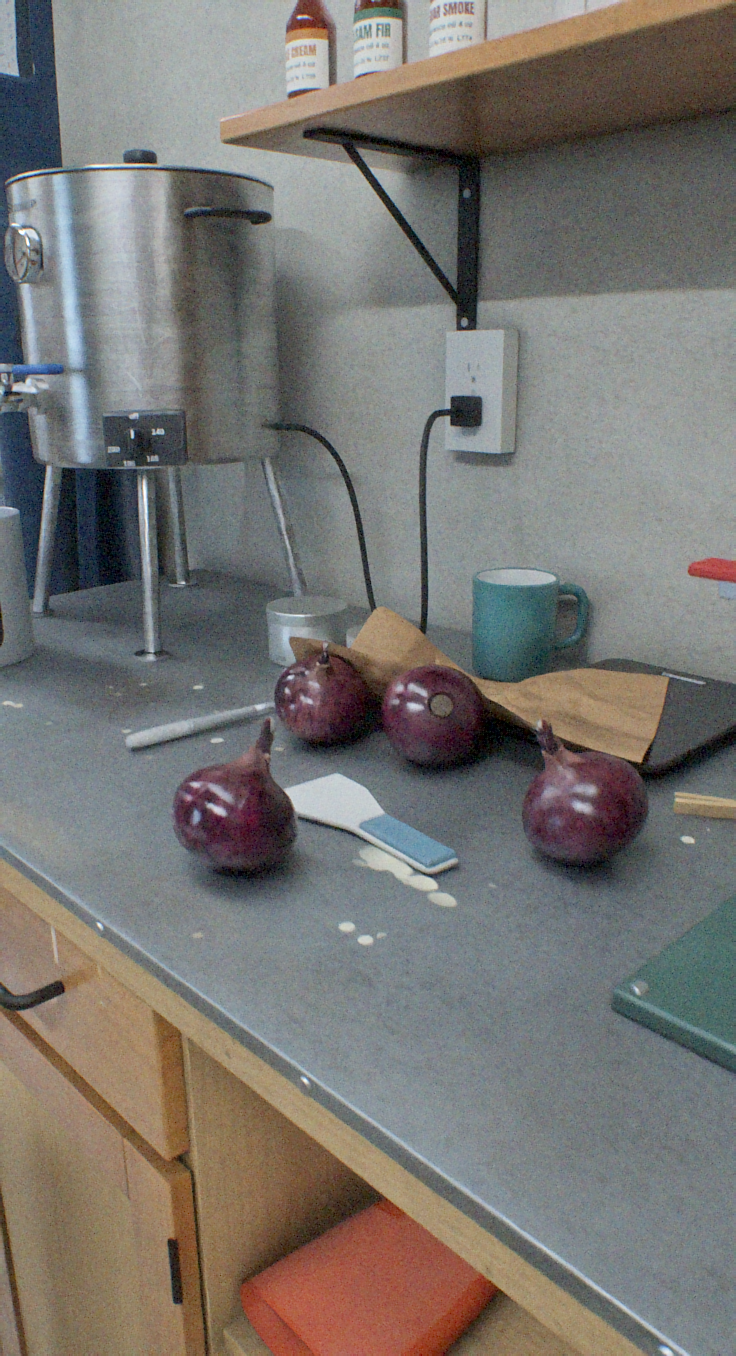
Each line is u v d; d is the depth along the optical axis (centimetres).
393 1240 68.9
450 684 71.5
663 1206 35.4
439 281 96.6
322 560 125.1
